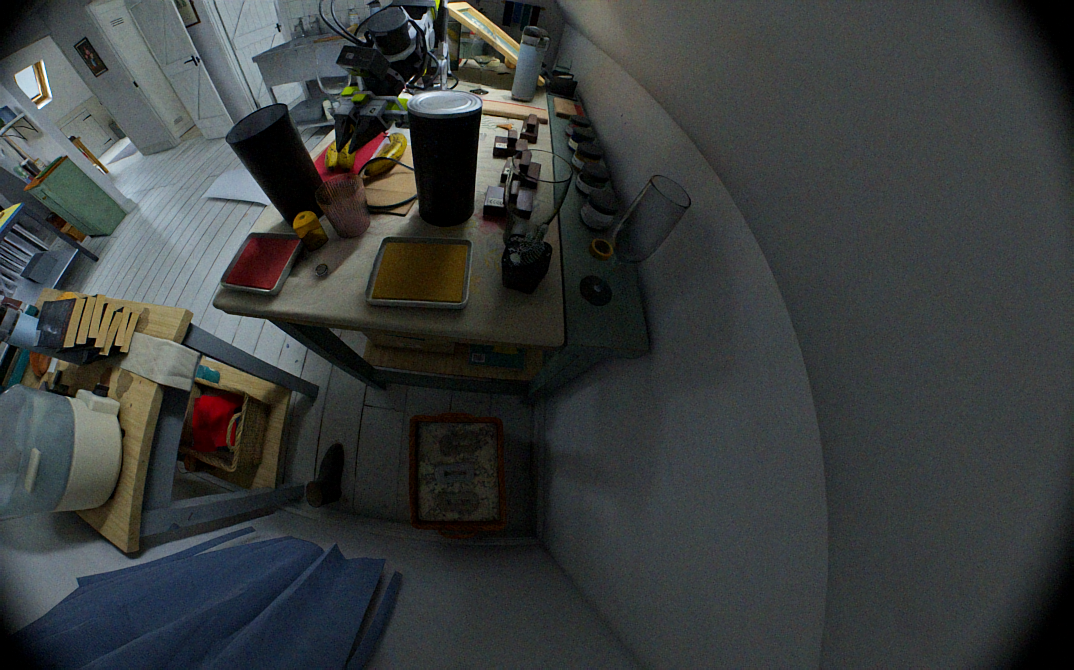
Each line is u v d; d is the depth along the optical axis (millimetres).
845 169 75
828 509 111
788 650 78
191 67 806
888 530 51
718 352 284
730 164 227
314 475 862
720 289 288
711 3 100
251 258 314
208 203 1255
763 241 212
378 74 252
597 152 526
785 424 177
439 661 233
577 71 978
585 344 385
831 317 123
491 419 916
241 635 118
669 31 190
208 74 1009
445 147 285
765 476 184
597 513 512
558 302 400
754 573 151
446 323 353
